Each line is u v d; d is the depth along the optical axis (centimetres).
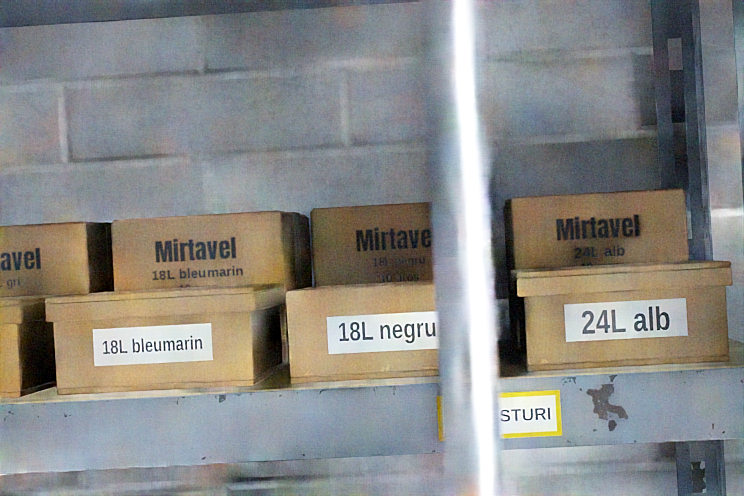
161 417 115.6
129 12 165.4
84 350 120.7
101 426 115.8
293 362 119.9
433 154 13.2
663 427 113.8
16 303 120.5
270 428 115.2
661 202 141.0
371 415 114.9
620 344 118.7
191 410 115.5
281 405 115.2
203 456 115.4
